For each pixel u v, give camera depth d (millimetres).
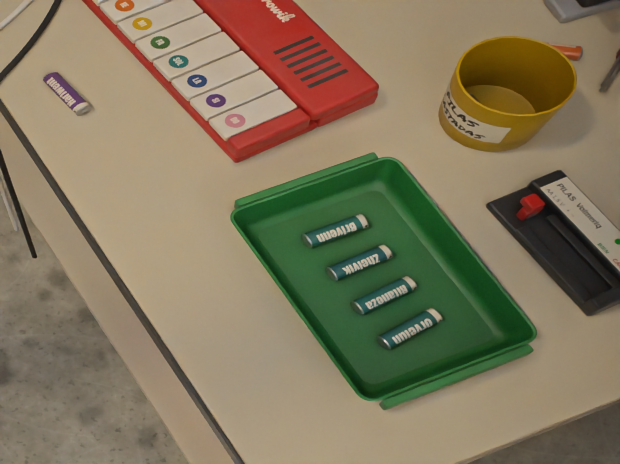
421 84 1004
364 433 875
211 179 962
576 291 907
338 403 884
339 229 926
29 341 1786
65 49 1013
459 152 976
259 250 928
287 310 915
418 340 902
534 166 972
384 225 943
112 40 1018
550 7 1031
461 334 905
